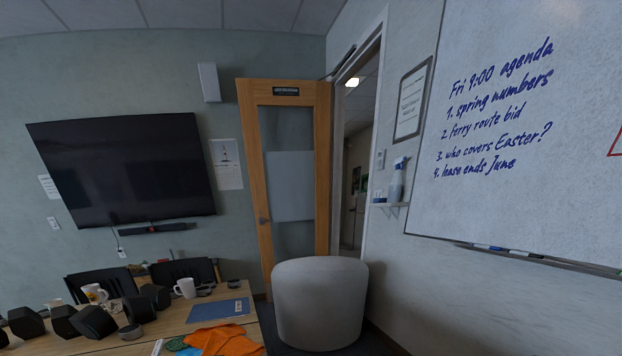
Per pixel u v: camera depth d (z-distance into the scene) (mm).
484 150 921
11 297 2321
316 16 1633
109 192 2032
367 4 1336
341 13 1596
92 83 1664
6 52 1429
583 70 598
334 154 2287
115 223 2178
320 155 2231
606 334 699
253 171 2155
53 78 1584
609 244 644
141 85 1751
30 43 1445
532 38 682
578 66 605
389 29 1232
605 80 564
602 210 642
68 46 1515
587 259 700
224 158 2180
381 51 1318
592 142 625
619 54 524
